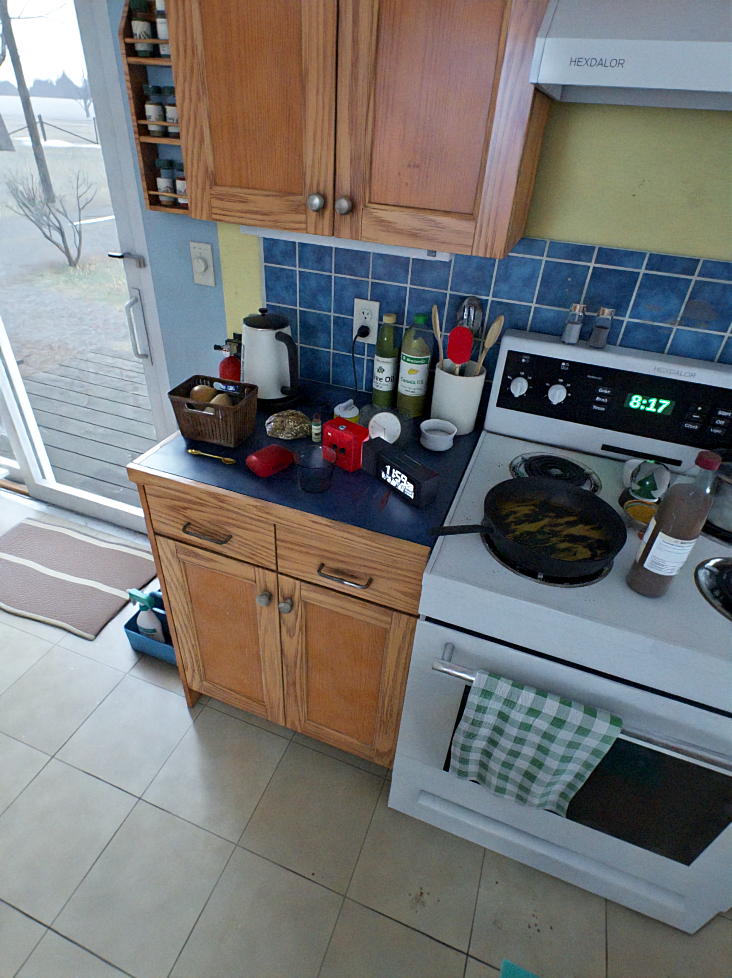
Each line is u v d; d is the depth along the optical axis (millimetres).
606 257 1163
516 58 802
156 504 1213
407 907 1289
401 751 1251
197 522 1195
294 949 1212
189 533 1174
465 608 953
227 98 982
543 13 765
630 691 905
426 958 1212
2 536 2275
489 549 1000
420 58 850
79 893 1274
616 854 1163
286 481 1147
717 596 966
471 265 1268
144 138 1328
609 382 1215
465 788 1237
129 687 1732
